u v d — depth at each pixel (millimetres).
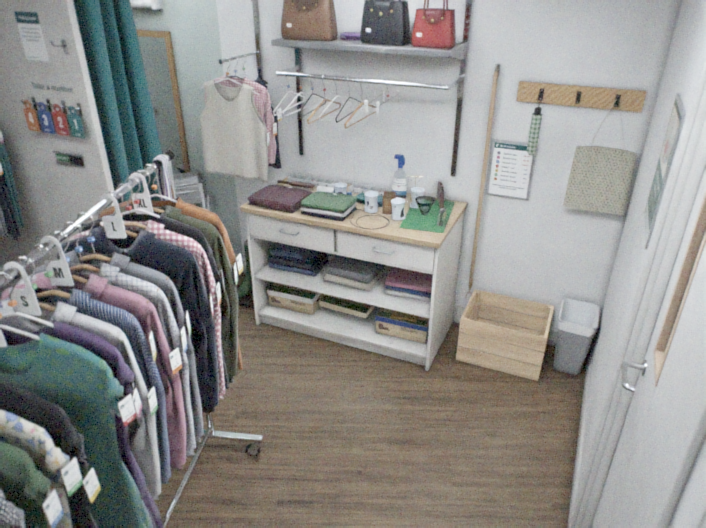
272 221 3281
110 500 1537
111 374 1313
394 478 2630
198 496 2543
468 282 3586
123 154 2887
